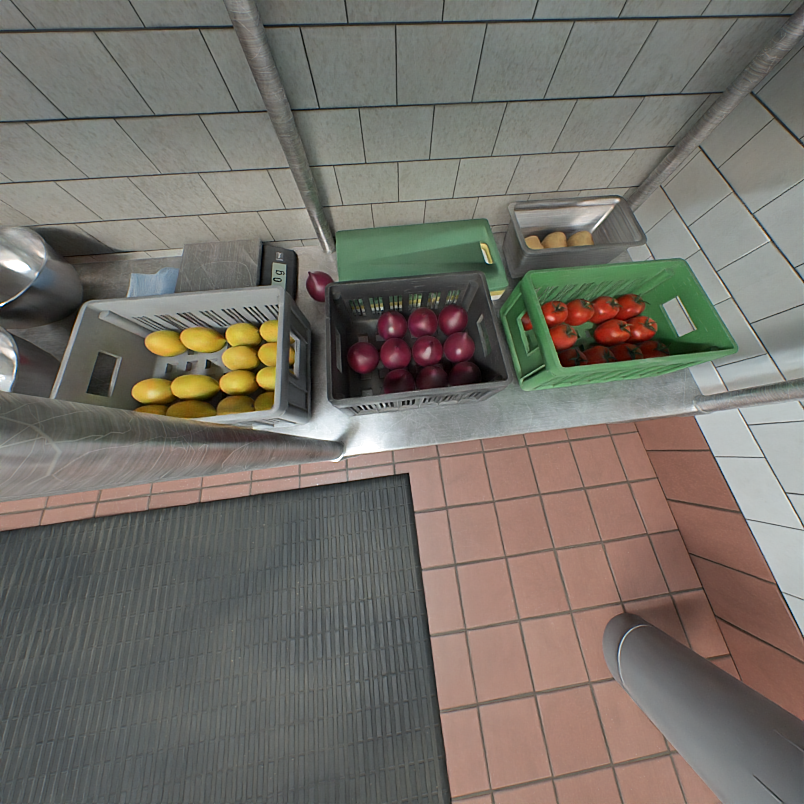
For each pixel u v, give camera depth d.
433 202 0.555
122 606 0.547
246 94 0.361
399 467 0.662
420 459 0.672
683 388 0.494
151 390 0.400
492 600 0.574
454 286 0.436
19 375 0.342
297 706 0.502
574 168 0.521
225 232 0.564
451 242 0.551
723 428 0.518
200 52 0.320
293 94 0.367
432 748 0.487
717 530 0.547
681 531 0.621
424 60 0.350
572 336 0.456
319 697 0.507
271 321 0.445
